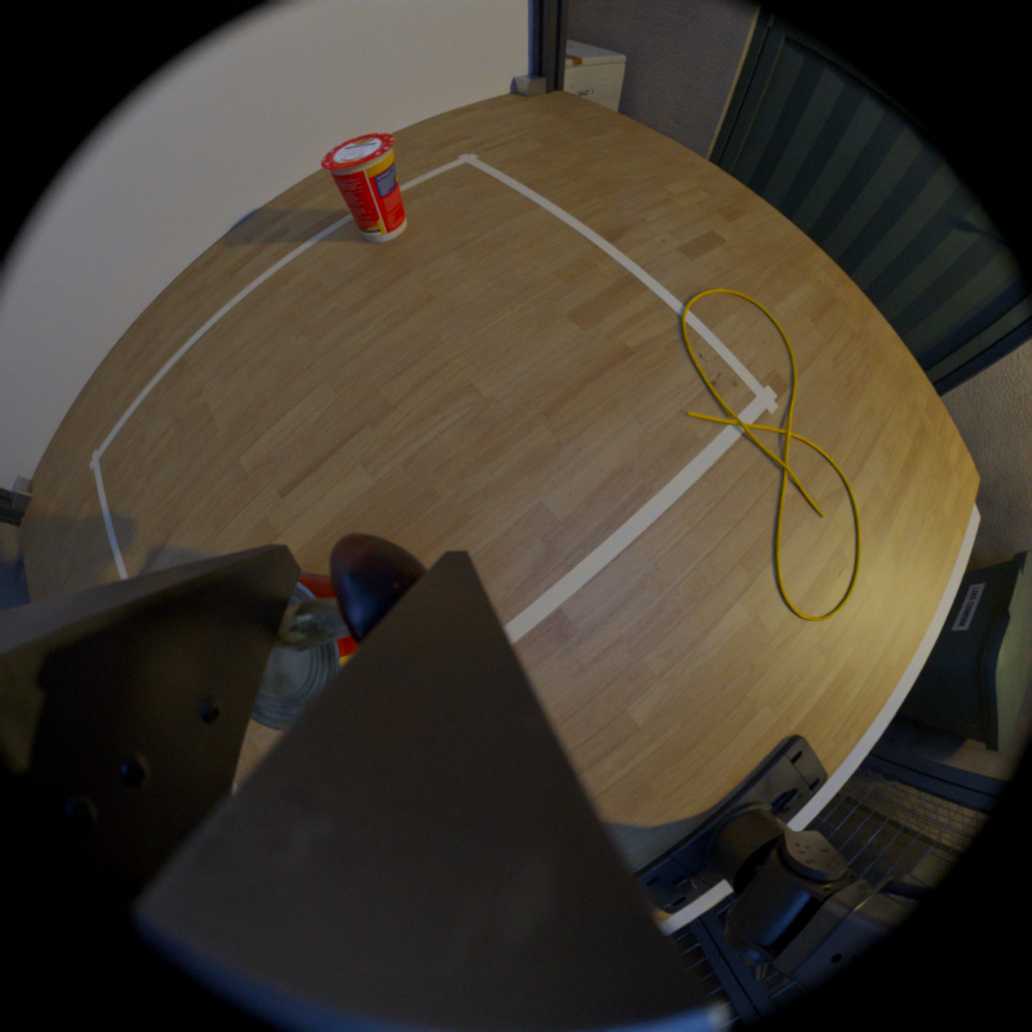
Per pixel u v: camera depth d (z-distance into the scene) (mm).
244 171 309
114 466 312
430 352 318
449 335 320
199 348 333
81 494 308
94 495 307
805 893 107
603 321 321
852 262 638
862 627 266
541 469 297
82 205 153
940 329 508
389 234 339
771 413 303
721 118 581
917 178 289
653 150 380
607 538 287
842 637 265
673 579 280
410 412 308
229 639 68
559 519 290
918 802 503
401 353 319
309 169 376
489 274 333
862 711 250
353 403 311
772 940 98
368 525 292
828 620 269
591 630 276
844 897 84
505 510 292
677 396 306
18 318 164
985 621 438
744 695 262
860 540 280
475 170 369
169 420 318
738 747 254
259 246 359
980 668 383
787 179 617
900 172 320
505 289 329
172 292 357
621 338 317
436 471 299
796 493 290
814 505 284
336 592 72
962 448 295
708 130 641
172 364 331
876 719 249
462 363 315
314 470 302
